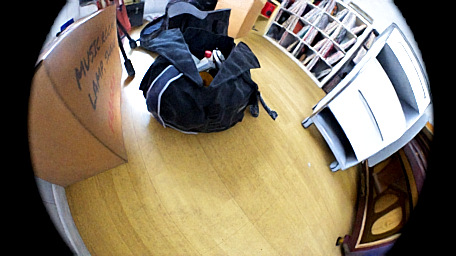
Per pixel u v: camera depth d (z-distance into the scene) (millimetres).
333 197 456
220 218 274
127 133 293
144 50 524
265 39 1756
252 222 292
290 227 307
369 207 360
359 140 365
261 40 1553
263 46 1342
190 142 369
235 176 363
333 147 508
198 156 355
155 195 245
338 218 379
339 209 421
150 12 840
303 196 401
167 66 286
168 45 291
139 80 409
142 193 231
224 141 416
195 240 212
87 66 88
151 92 252
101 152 147
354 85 324
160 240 175
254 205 327
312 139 636
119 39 273
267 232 281
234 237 249
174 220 227
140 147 294
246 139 455
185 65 272
